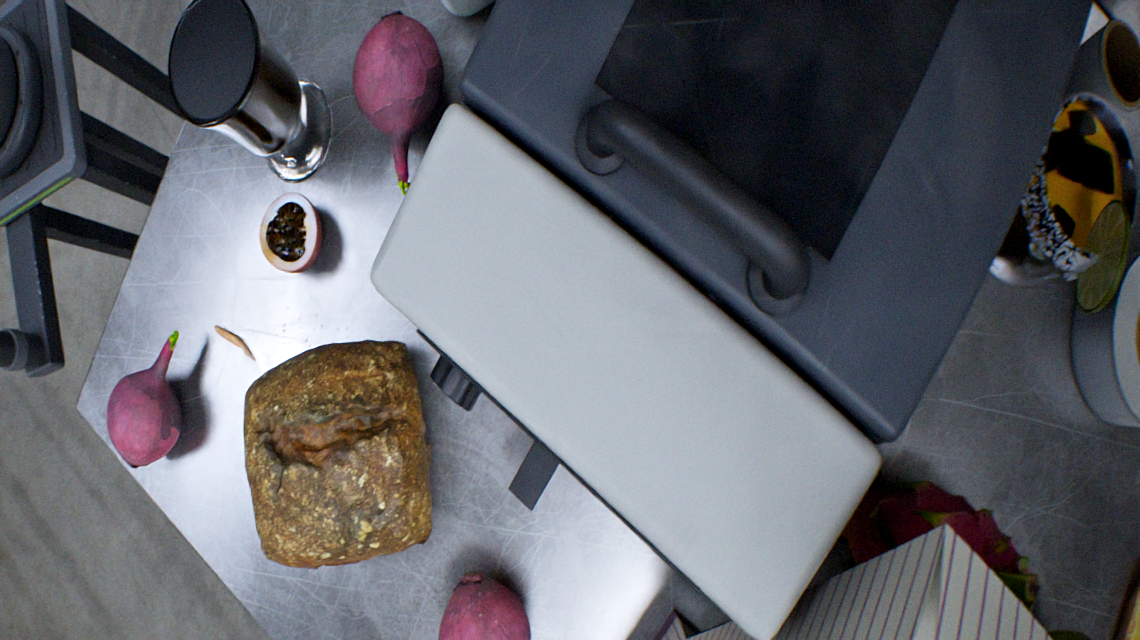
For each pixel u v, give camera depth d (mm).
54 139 666
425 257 310
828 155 239
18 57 652
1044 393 354
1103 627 335
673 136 234
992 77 212
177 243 622
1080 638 301
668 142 233
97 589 1854
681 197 236
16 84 649
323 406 474
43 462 1919
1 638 2033
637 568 470
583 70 278
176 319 626
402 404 483
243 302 595
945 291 224
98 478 1833
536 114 287
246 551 605
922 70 222
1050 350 351
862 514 384
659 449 272
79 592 1883
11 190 696
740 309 259
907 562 216
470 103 304
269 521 512
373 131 538
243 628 1659
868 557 371
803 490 249
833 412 245
